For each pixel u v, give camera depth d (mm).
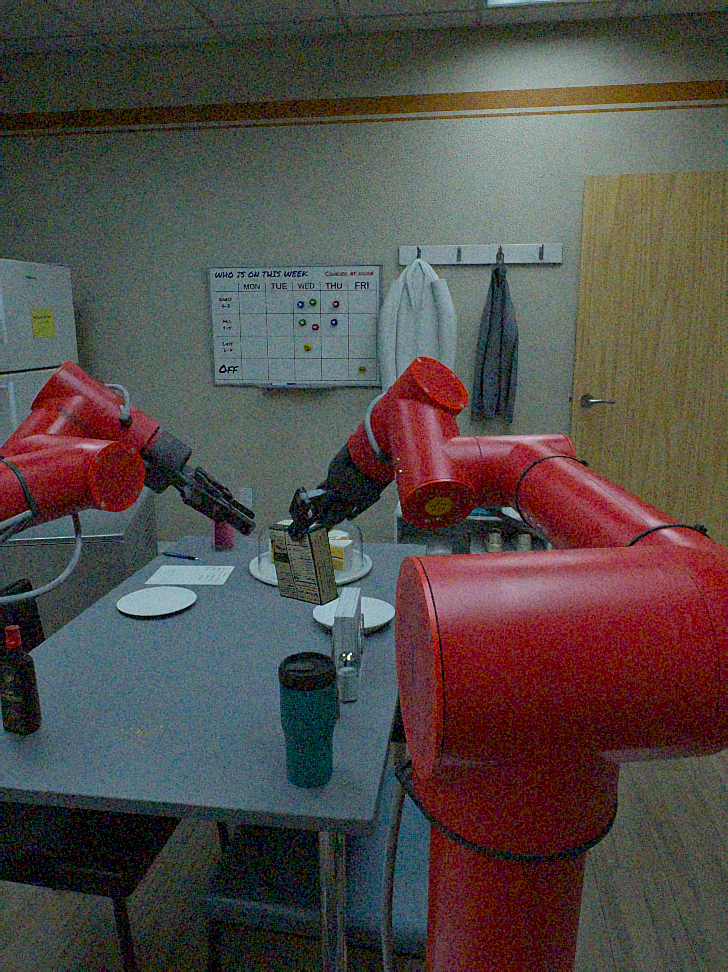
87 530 2087
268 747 1121
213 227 3763
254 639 1502
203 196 3735
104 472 788
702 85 3311
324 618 1564
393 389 824
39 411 875
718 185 3265
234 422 3980
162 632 1538
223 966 1591
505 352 3564
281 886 1194
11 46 3591
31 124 3777
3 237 3933
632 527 511
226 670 1369
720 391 3457
